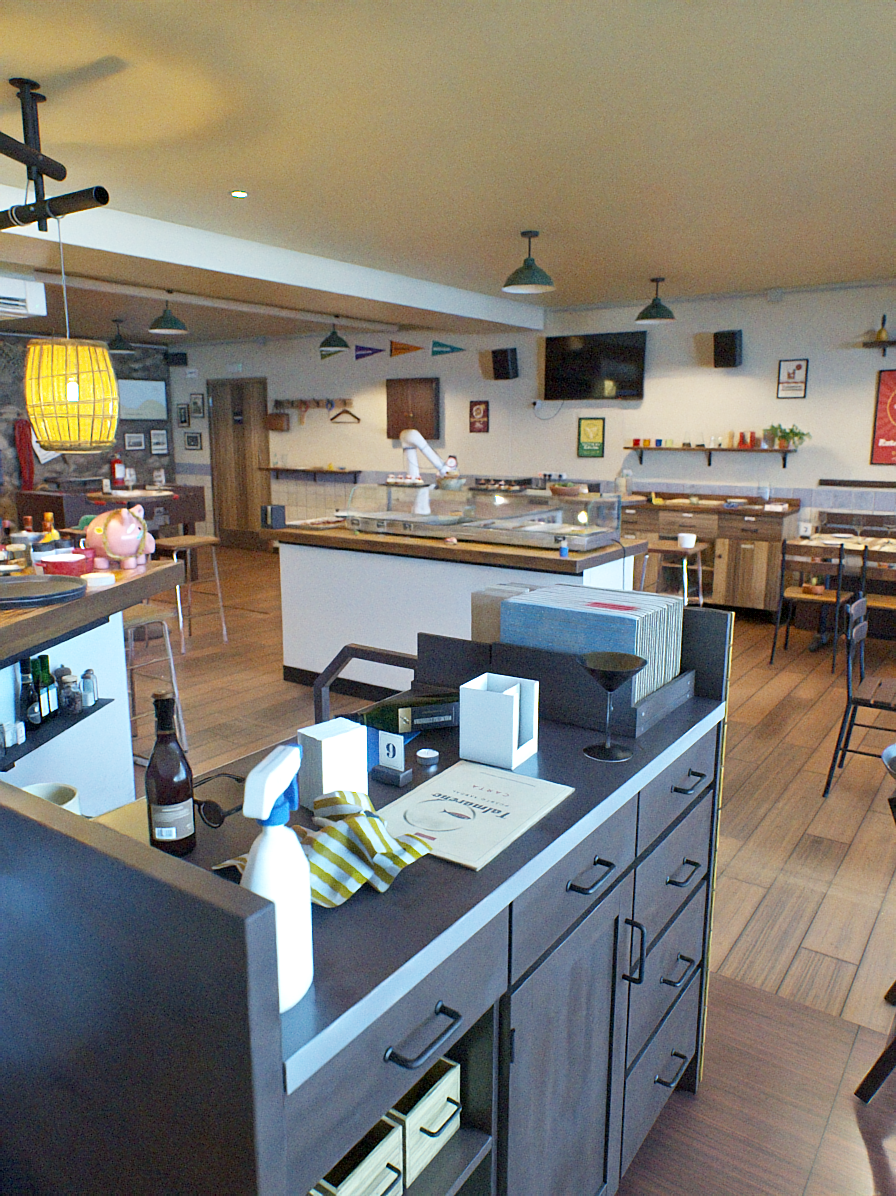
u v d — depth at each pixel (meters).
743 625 6.772
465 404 8.591
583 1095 1.478
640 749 1.564
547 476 8.149
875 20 2.286
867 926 2.712
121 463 10.474
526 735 1.555
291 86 2.739
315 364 9.636
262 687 5.162
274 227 4.707
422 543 4.404
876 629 6.339
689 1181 1.798
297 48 2.462
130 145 3.323
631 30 2.346
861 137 3.218
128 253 4.421
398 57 2.521
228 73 2.638
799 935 2.664
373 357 9.154
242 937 0.739
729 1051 2.171
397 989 0.931
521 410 8.241
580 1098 1.468
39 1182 1.056
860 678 3.833
